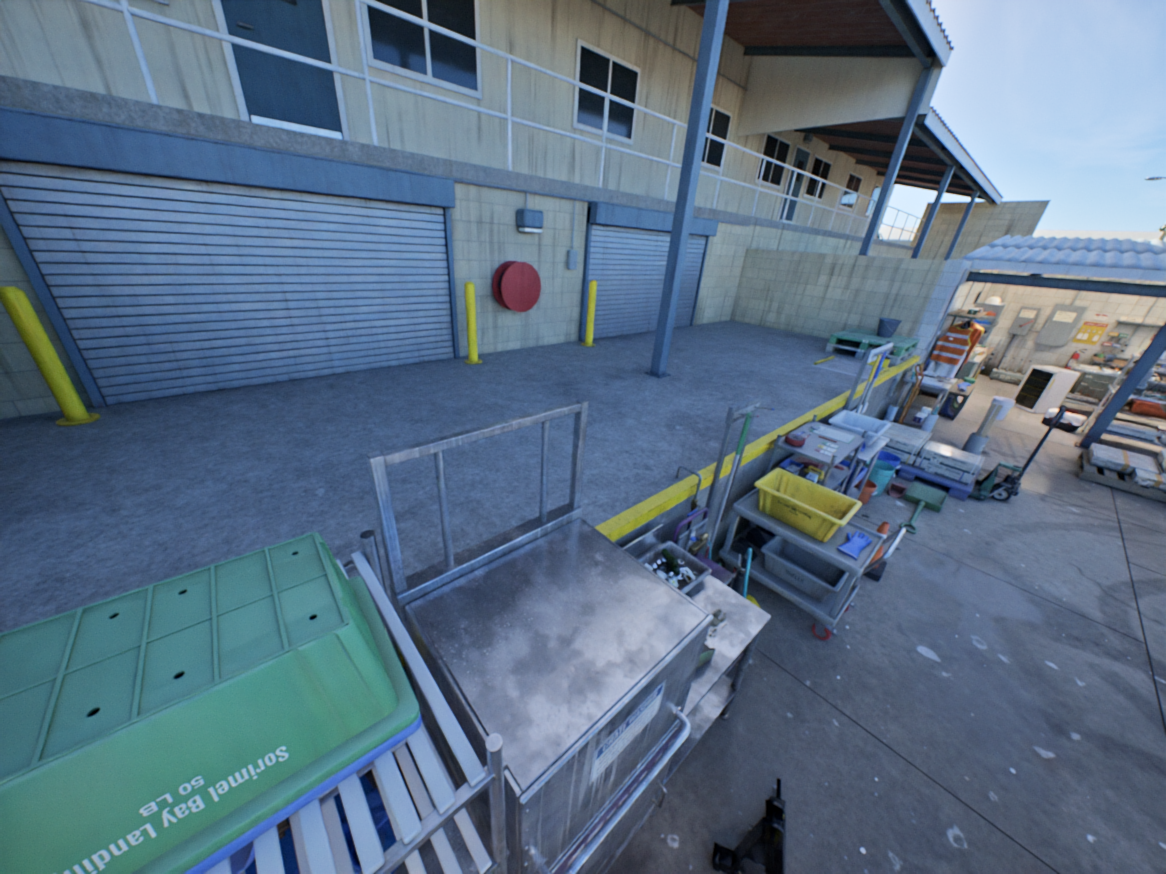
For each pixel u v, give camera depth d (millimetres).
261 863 578
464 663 1095
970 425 7161
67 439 2707
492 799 746
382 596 1010
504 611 1255
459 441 1188
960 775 2214
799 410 4109
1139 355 6493
